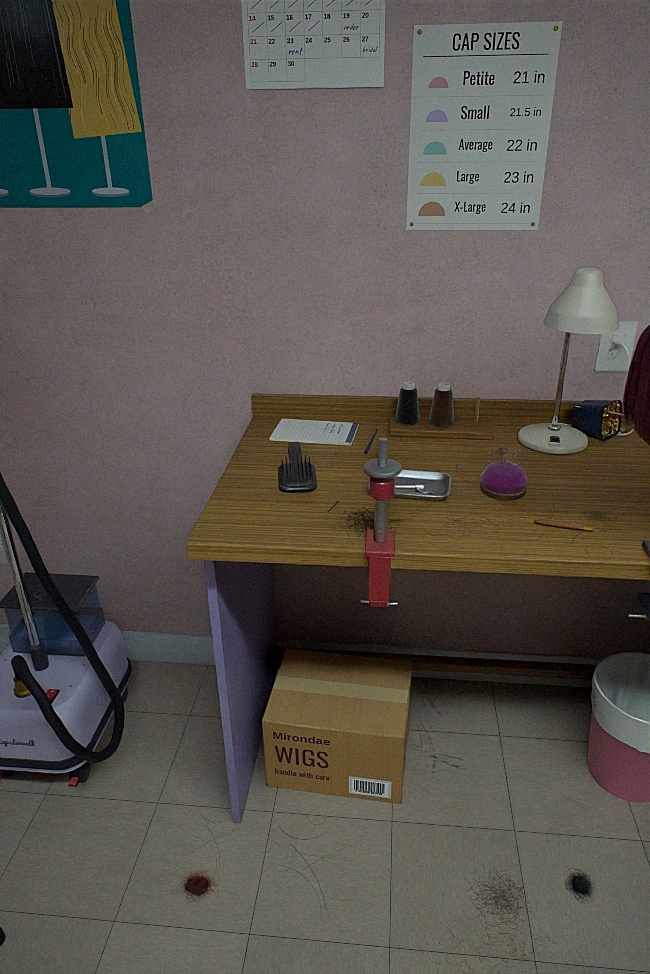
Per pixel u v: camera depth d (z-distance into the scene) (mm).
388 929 1510
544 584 2019
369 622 2144
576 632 2086
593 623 2065
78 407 1904
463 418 1789
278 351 1776
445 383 1690
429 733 1999
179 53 1494
